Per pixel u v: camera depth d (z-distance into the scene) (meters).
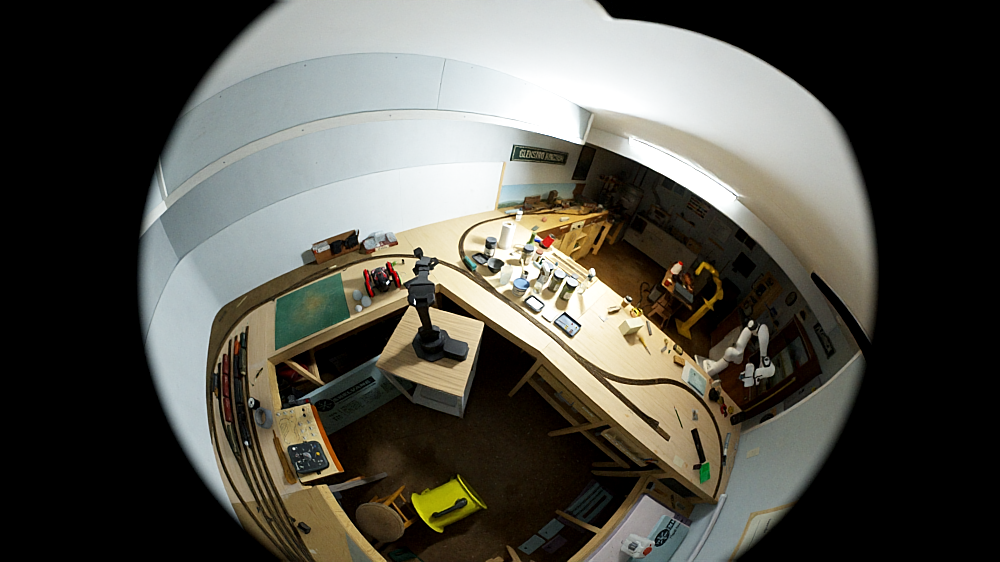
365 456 1.013
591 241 3.491
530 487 1.116
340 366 1.459
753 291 2.310
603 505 0.909
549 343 1.115
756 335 0.878
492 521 0.825
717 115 0.227
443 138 1.336
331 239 1.195
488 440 1.417
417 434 1.320
